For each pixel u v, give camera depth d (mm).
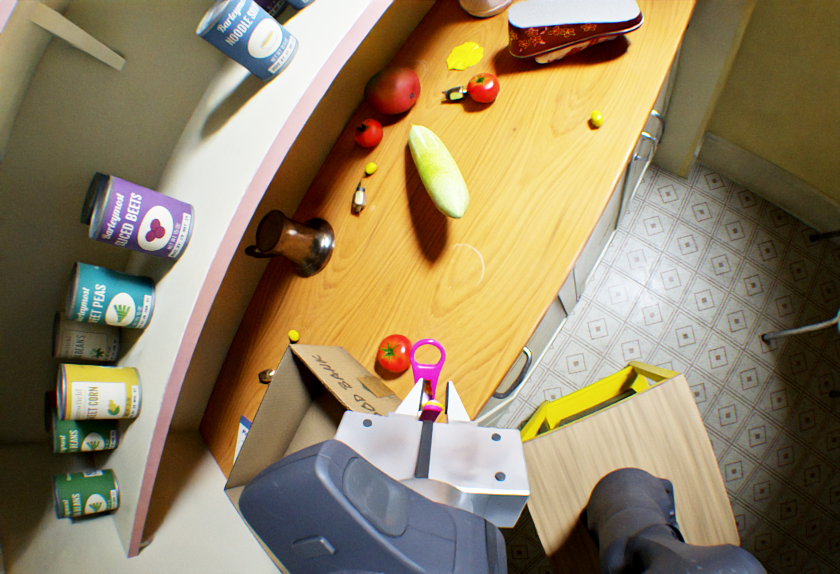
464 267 525
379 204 624
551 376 1206
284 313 694
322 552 101
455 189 435
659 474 480
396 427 202
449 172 453
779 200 843
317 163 717
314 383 592
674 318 1026
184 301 341
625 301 1124
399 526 103
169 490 586
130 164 420
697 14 478
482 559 109
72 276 325
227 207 326
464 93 567
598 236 761
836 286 714
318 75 303
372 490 110
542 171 491
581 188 459
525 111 520
